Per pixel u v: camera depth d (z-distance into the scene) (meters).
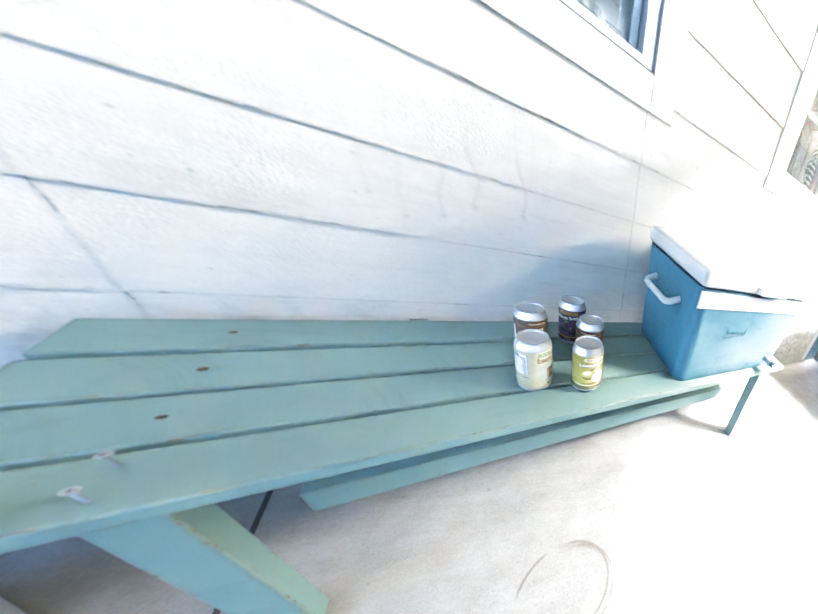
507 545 0.667
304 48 0.378
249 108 0.379
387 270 0.546
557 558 0.685
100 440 0.288
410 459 0.571
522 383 0.532
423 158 0.494
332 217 0.469
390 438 0.391
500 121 0.530
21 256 0.342
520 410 0.508
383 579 0.550
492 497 0.733
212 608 0.456
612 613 0.644
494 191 0.581
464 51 0.458
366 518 0.609
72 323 0.354
